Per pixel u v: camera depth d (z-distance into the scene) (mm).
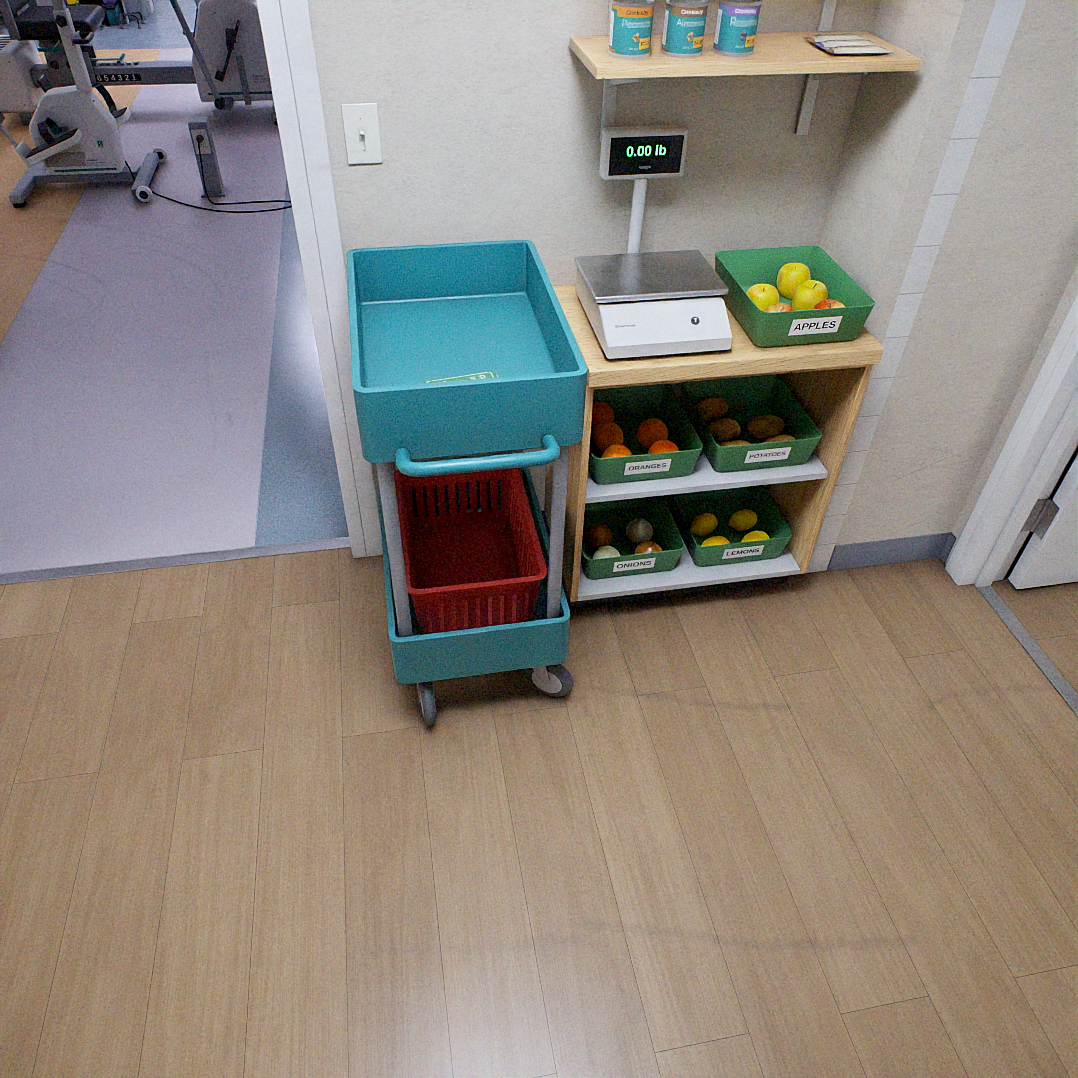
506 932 1679
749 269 1988
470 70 1667
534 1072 1501
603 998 1594
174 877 1745
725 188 1925
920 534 2429
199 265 3815
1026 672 2197
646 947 1664
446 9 1591
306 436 2881
